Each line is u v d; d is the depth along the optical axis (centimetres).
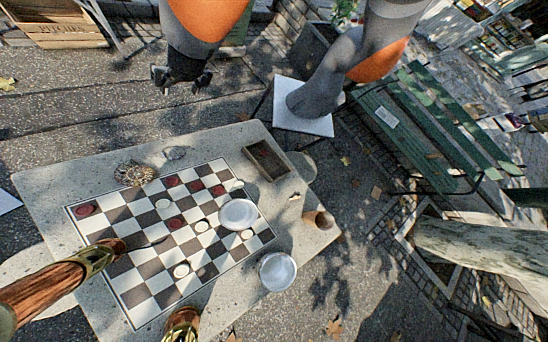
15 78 102.0
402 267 156.0
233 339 94.7
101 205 41.0
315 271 125.3
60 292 22.3
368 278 138.8
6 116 94.4
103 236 39.2
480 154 141.6
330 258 133.1
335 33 172.5
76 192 40.2
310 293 118.6
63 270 24.2
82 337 76.9
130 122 116.2
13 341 70.3
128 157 46.6
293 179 63.0
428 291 156.2
